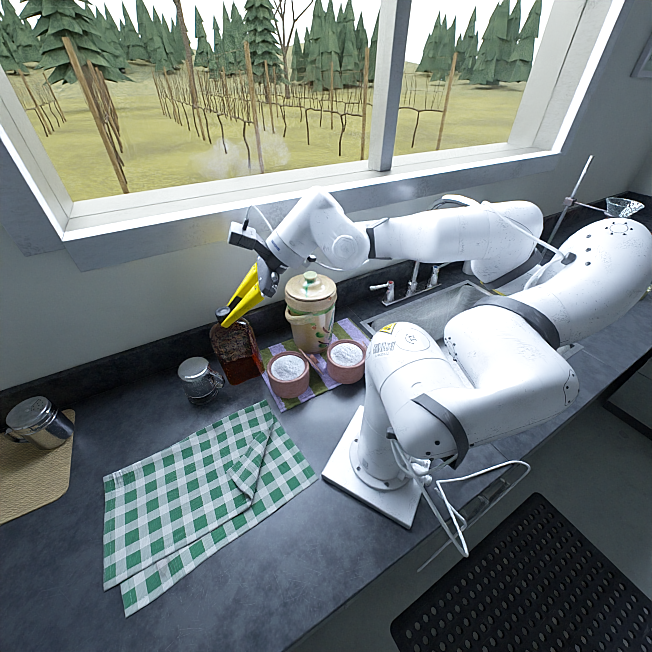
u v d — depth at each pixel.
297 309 0.675
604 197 1.554
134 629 0.392
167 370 0.750
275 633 0.390
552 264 0.420
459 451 0.285
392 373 0.337
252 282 0.583
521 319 0.339
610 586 1.070
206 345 0.770
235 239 0.478
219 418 0.644
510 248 0.435
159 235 0.565
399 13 0.632
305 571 0.442
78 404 0.670
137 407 0.665
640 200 1.614
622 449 1.491
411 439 0.295
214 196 0.672
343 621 1.021
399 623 1.009
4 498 0.513
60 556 0.453
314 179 0.779
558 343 0.340
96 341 0.639
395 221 0.535
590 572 1.104
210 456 0.576
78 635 0.386
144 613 0.404
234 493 0.525
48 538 0.471
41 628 0.390
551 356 0.294
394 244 0.546
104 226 0.541
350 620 1.023
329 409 0.661
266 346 0.816
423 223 0.469
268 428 0.603
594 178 1.374
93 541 0.469
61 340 0.601
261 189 0.711
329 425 0.631
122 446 0.594
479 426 0.284
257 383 0.717
